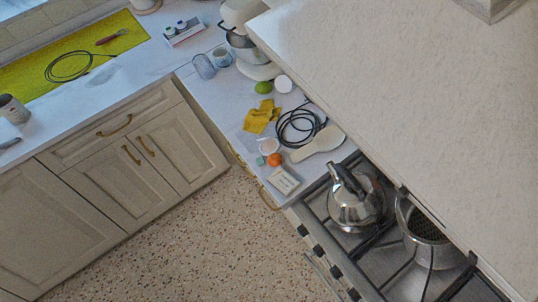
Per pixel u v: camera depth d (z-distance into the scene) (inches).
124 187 93.26
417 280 63.51
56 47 90.89
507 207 32.47
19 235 83.70
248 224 105.04
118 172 90.62
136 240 103.53
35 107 82.04
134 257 101.21
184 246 102.38
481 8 33.60
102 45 90.86
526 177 32.79
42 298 96.54
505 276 32.47
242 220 105.66
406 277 63.79
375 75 39.17
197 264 99.90
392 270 64.42
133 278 98.49
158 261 100.53
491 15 33.13
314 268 70.64
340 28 41.45
